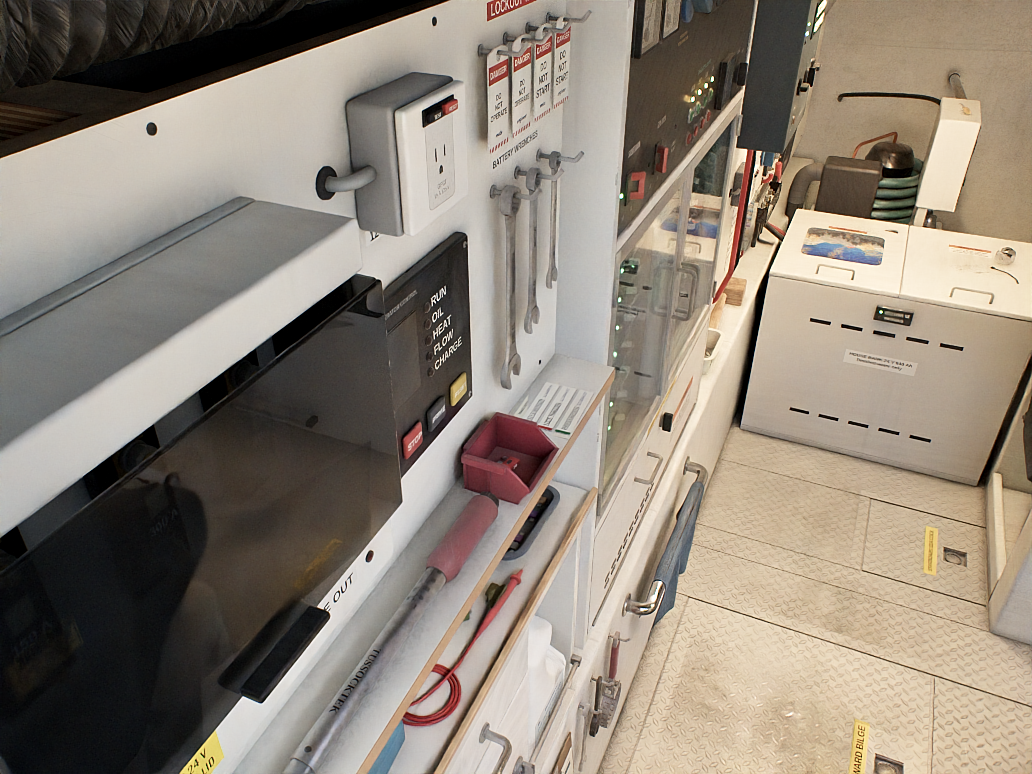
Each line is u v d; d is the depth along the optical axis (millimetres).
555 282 997
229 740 438
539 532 1083
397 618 679
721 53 1352
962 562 2353
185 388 347
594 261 1024
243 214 441
